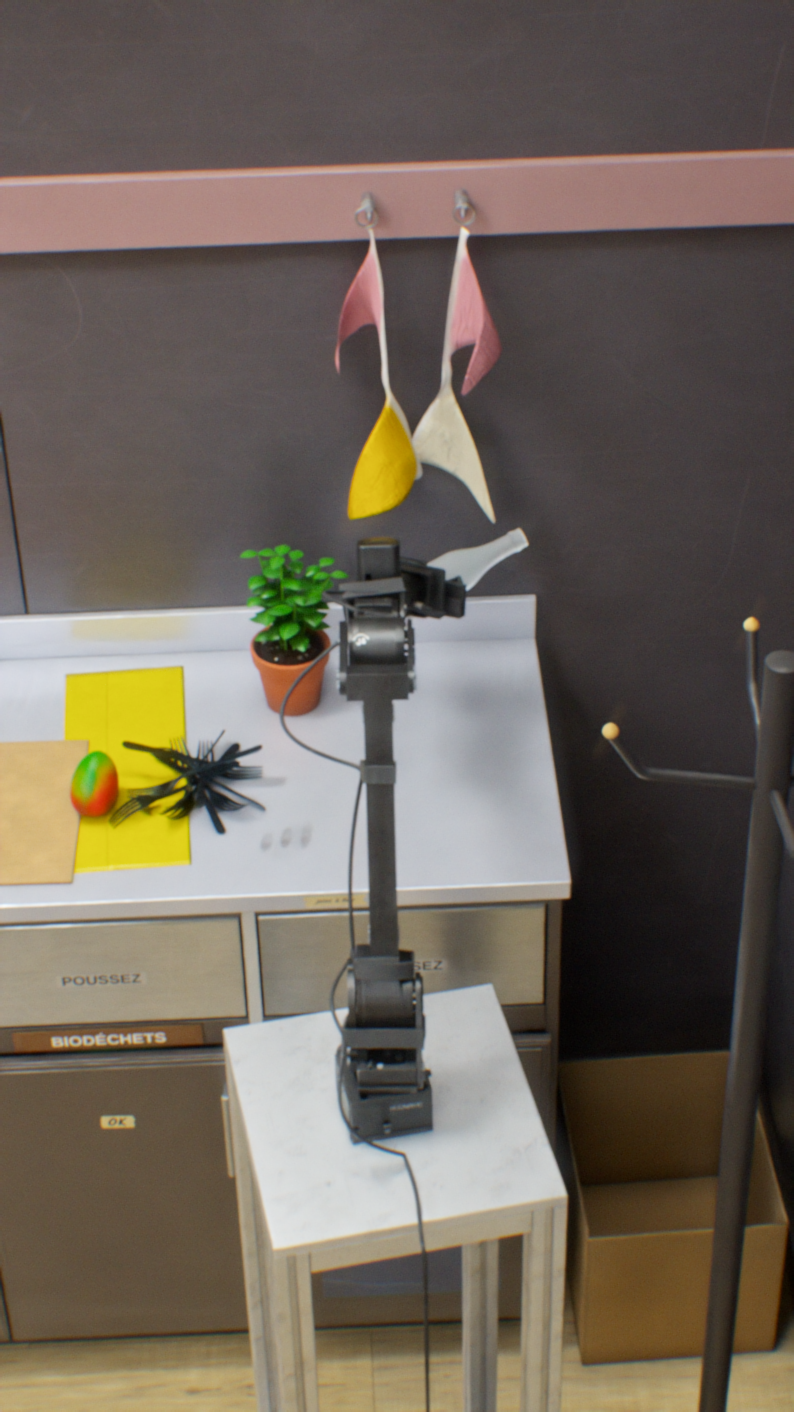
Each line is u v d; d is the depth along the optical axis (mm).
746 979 2566
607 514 3517
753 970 2555
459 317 3265
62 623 3575
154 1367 3820
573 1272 3840
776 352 3366
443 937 3298
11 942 3271
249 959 3305
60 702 3528
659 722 3755
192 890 3205
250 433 3410
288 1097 2865
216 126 3129
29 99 3096
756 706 2487
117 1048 3502
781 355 3369
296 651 3446
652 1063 3920
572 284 3289
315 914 3264
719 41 3088
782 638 3667
